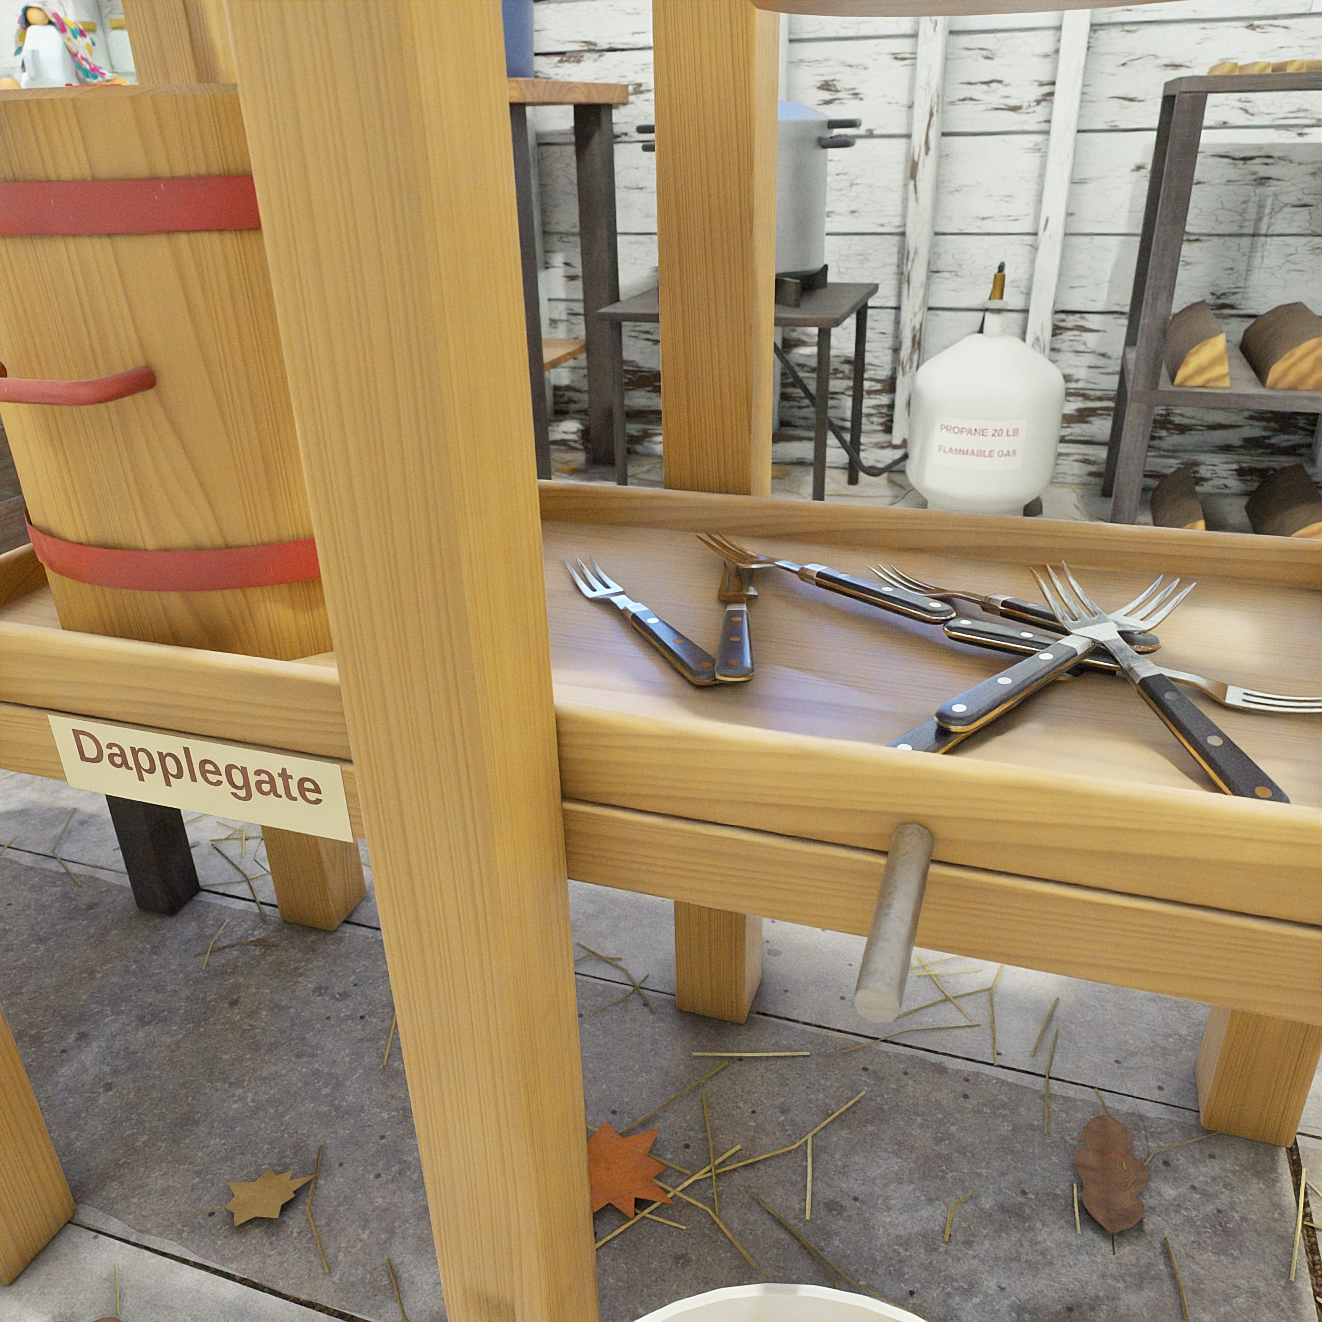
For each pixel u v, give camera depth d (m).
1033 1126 0.956
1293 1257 0.837
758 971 1.103
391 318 0.394
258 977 1.149
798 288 2.141
